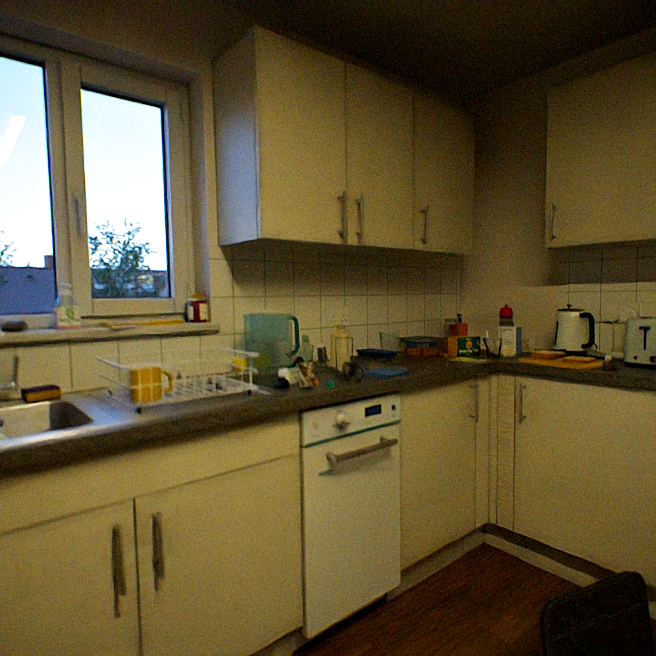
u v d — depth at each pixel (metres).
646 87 1.805
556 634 1.278
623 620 1.381
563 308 2.214
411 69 2.395
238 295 1.922
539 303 2.513
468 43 2.155
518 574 2.012
